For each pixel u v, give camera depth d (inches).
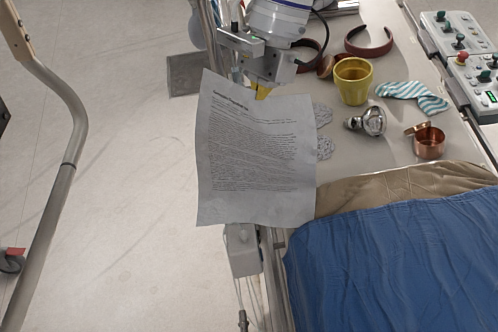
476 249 48.01
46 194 105.28
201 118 47.64
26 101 123.91
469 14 77.61
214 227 97.21
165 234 97.00
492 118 64.69
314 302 45.99
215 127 47.44
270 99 45.66
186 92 122.44
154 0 148.85
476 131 63.79
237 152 48.42
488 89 66.34
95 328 86.31
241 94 44.63
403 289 45.87
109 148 112.33
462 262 47.26
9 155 112.93
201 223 51.92
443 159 59.69
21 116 120.65
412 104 65.85
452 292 45.44
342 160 60.60
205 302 87.66
